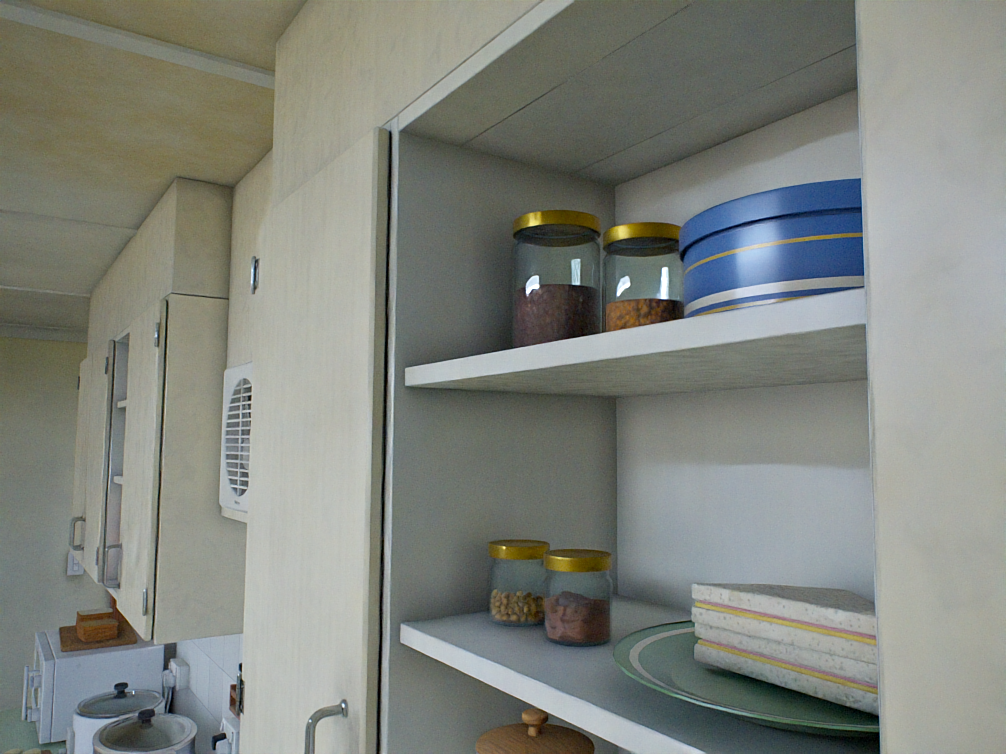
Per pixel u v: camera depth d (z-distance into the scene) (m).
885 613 0.310
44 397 3.912
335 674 0.766
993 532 0.278
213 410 1.707
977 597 0.282
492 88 0.667
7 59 1.185
